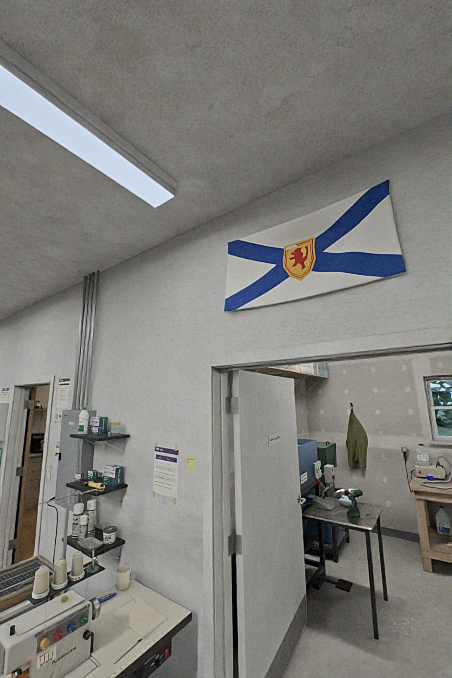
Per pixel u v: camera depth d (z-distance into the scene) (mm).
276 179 1551
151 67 1007
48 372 2946
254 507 1759
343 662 1938
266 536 1853
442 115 1187
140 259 2305
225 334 1678
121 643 1247
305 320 1404
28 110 1058
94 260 2419
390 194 1263
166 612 1441
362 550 3428
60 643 1097
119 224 1930
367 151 1355
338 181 1418
